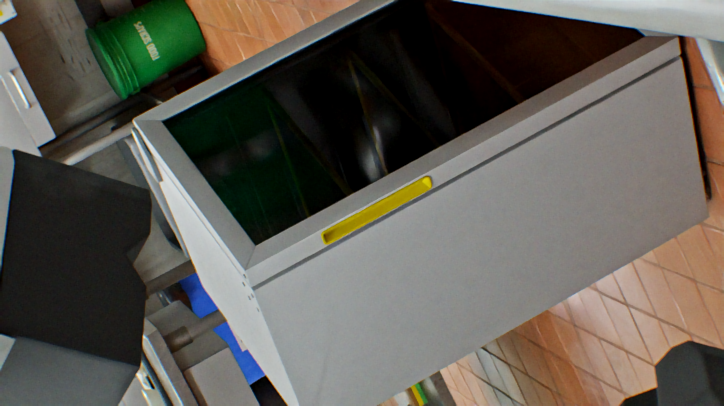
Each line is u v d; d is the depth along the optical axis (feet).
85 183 0.436
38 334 0.404
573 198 11.737
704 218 12.390
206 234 11.528
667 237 12.326
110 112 26.376
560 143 11.433
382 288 11.422
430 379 18.712
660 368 0.504
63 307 0.412
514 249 11.747
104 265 0.424
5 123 24.407
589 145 11.552
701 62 11.437
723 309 13.160
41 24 26.221
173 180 11.655
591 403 17.418
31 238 0.419
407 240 11.301
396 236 11.244
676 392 0.493
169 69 25.583
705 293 13.327
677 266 13.570
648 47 11.388
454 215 11.362
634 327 15.158
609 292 15.297
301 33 12.169
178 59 25.500
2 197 0.423
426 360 11.931
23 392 0.416
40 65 26.295
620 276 14.847
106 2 26.426
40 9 26.188
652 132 11.737
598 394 17.061
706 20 3.070
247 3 22.037
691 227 12.950
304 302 11.200
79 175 0.439
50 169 0.435
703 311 13.543
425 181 11.136
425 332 11.791
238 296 11.626
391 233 11.213
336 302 11.315
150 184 25.270
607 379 16.563
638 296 14.694
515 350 18.943
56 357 0.408
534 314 12.149
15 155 0.435
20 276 0.412
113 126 26.144
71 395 0.417
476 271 11.702
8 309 0.405
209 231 11.383
